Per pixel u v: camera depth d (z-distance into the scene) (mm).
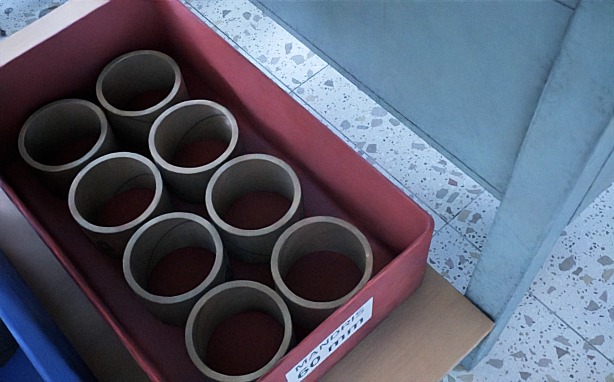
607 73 322
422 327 605
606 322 772
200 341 577
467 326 603
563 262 812
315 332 484
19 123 688
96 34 682
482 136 515
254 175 656
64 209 682
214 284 577
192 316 554
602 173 448
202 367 532
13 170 710
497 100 472
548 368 749
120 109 740
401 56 532
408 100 566
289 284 628
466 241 833
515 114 466
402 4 487
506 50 432
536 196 433
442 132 556
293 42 1015
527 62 424
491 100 477
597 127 350
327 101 955
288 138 660
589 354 754
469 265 816
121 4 679
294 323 609
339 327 513
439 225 846
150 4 705
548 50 403
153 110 665
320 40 621
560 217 445
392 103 591
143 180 674
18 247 667
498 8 414
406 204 542
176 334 609
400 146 910
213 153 708
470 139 530
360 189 598
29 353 403
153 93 754
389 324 608
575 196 430
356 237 585
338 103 952
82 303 633
